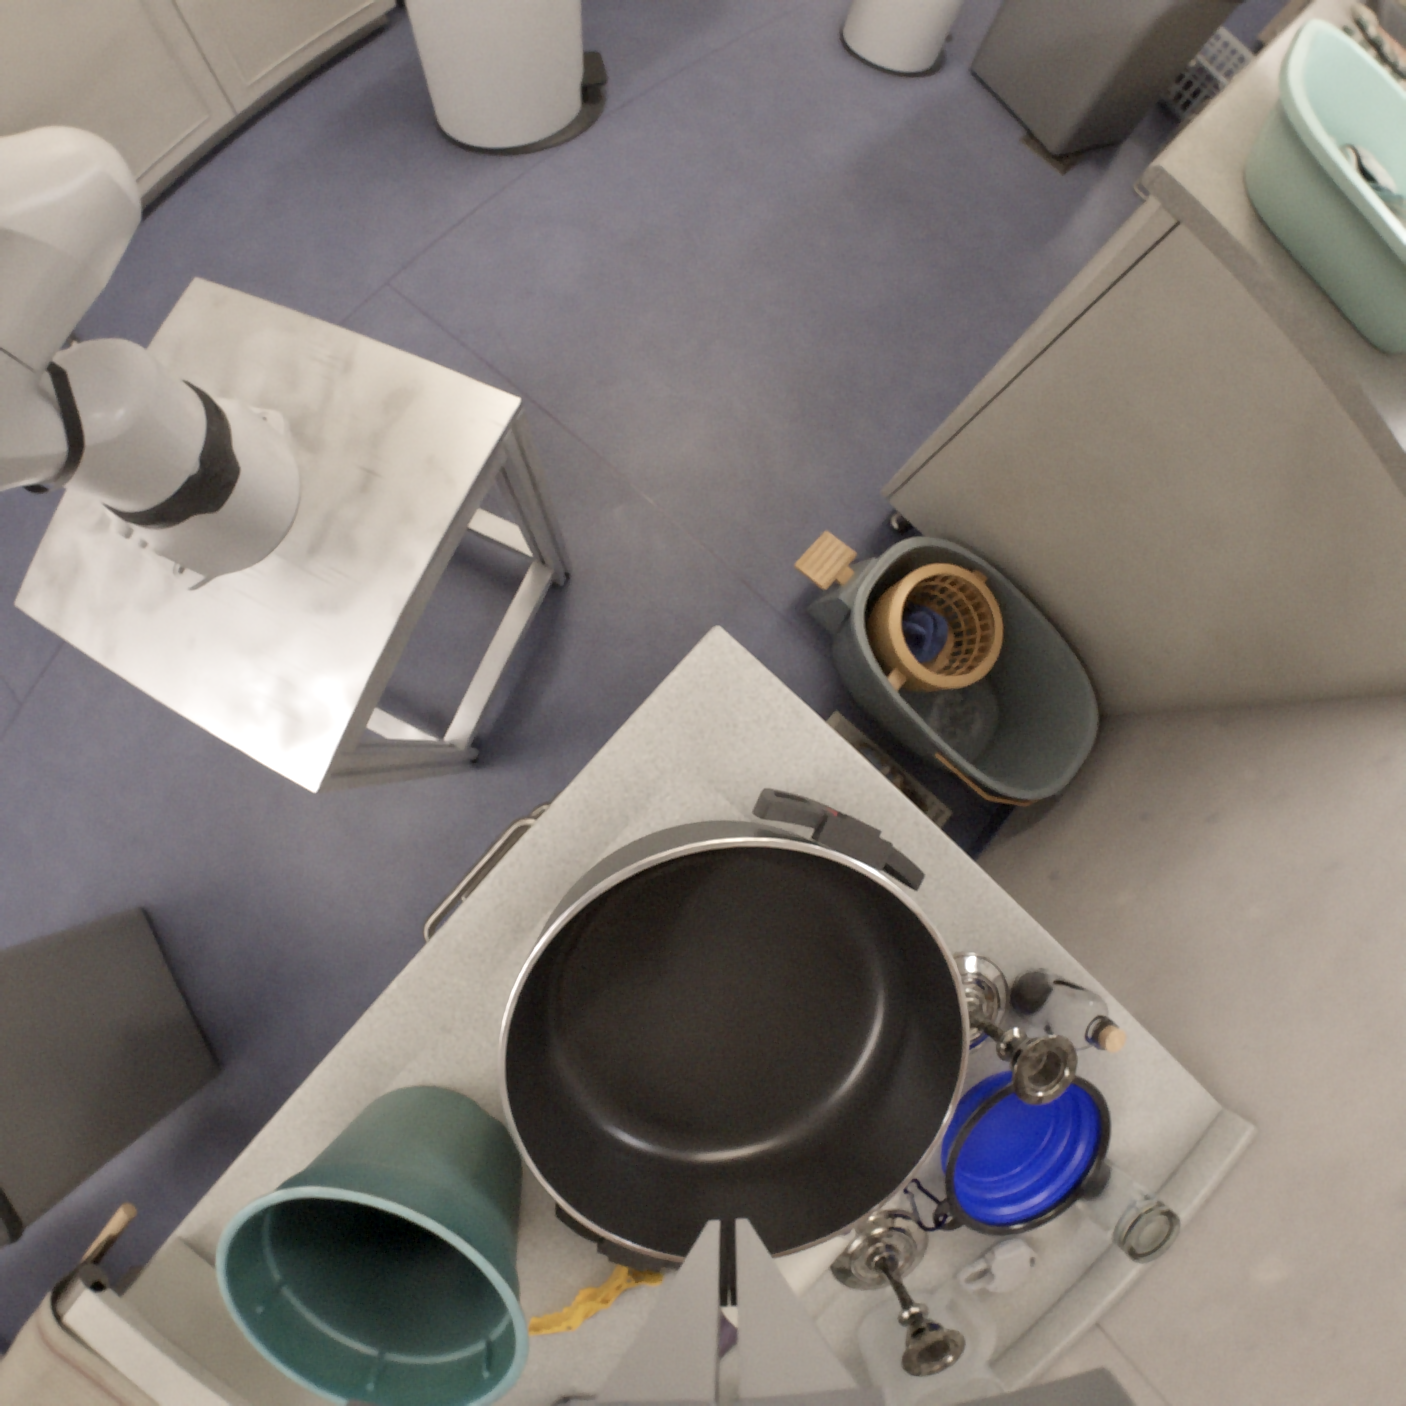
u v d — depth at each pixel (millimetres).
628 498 1262
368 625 585
